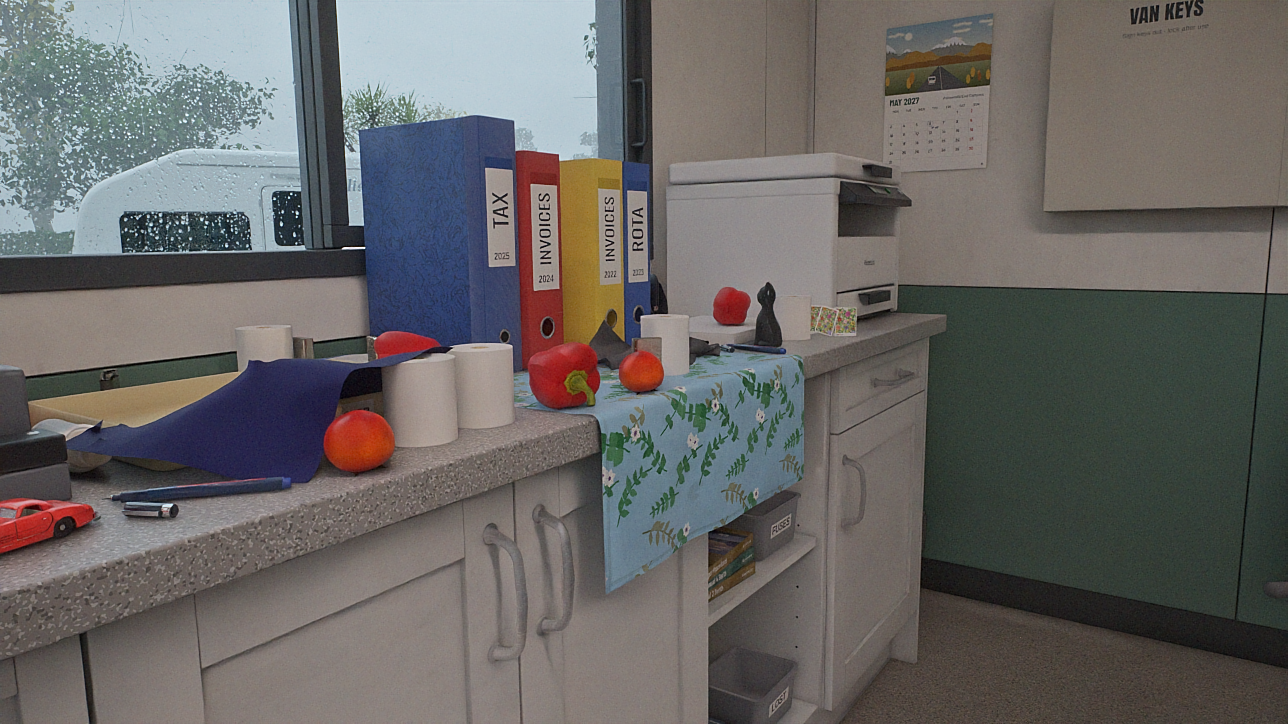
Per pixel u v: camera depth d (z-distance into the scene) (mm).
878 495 1878
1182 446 2227
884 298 1925
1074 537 2404
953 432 2559
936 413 2581
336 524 654
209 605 616
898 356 1899
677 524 1068
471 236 1173
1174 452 2239
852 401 1701
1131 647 2272
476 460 774
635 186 1424
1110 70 2127
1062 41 2179
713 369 1242
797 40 2592
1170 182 2085
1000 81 2366
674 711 1201
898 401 1923
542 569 925
